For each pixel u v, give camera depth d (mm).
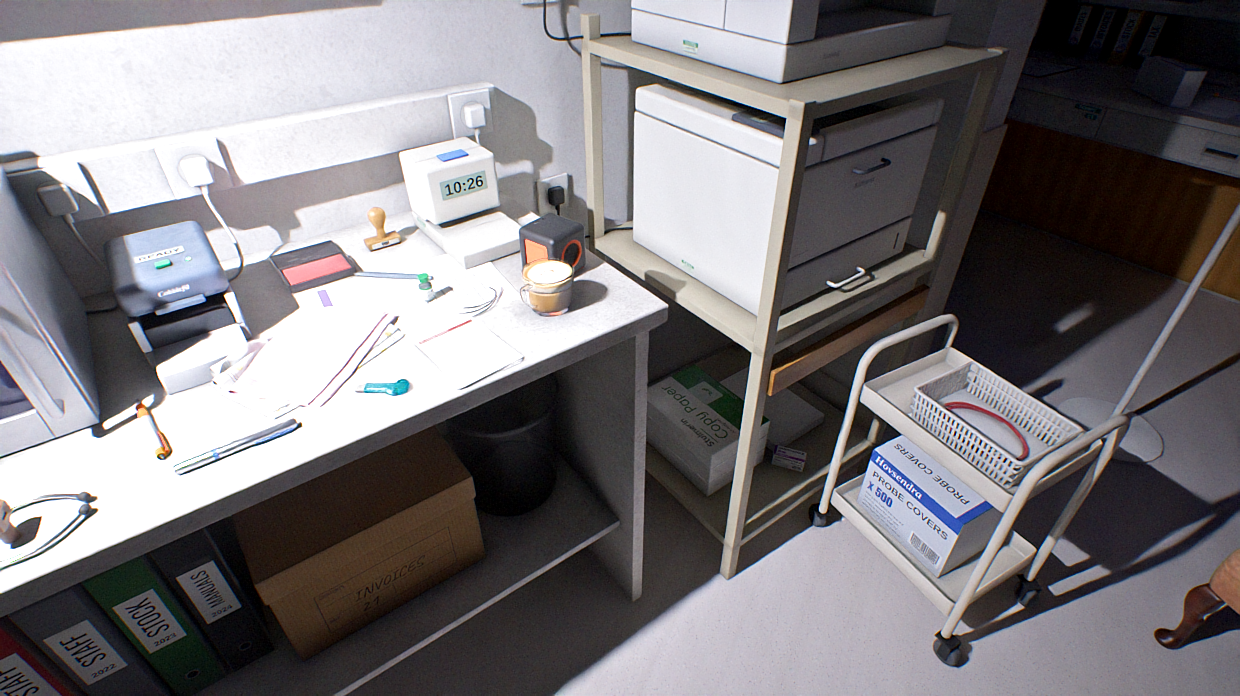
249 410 844
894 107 1249
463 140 1238
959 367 1462
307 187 1197
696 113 1233
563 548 1413
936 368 1585
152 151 988
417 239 1234
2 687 938
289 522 1151
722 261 1326
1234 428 2116
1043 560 1526
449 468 1256
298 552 1101
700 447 1627
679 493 1699
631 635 1534
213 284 903
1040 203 3214
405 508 1177
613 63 1472
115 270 881
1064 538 1763
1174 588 1642
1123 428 1269
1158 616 1580
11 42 877
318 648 1214
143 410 828
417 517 1203
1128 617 1578
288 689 1168
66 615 946
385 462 1267
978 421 1429
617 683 1444
